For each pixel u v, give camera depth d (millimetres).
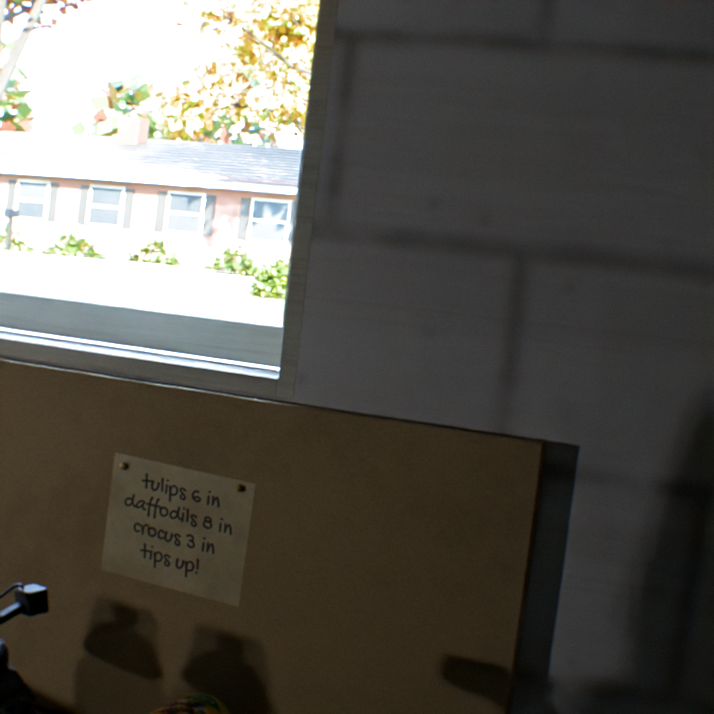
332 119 1384
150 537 1437
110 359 1480
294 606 1375
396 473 1336
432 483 1322
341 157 1380
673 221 1256
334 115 1383
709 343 1243
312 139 1392
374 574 1344
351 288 1376
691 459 1248
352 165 1376
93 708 1466
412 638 1328
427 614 1323
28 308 1640
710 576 1240
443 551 1317
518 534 1289
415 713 1326
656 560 1259
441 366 1340
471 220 1329
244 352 1530
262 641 1389
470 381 1329
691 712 1244
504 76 1317
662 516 1258
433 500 1321
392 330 1359
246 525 1395
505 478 1295
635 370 1269
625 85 1272
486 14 1324
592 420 1284
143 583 1441
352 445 1353
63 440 1479
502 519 1295
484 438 1303
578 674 1286
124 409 1450
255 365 1573
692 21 1248
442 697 1316
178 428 1426
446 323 1338
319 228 1389
